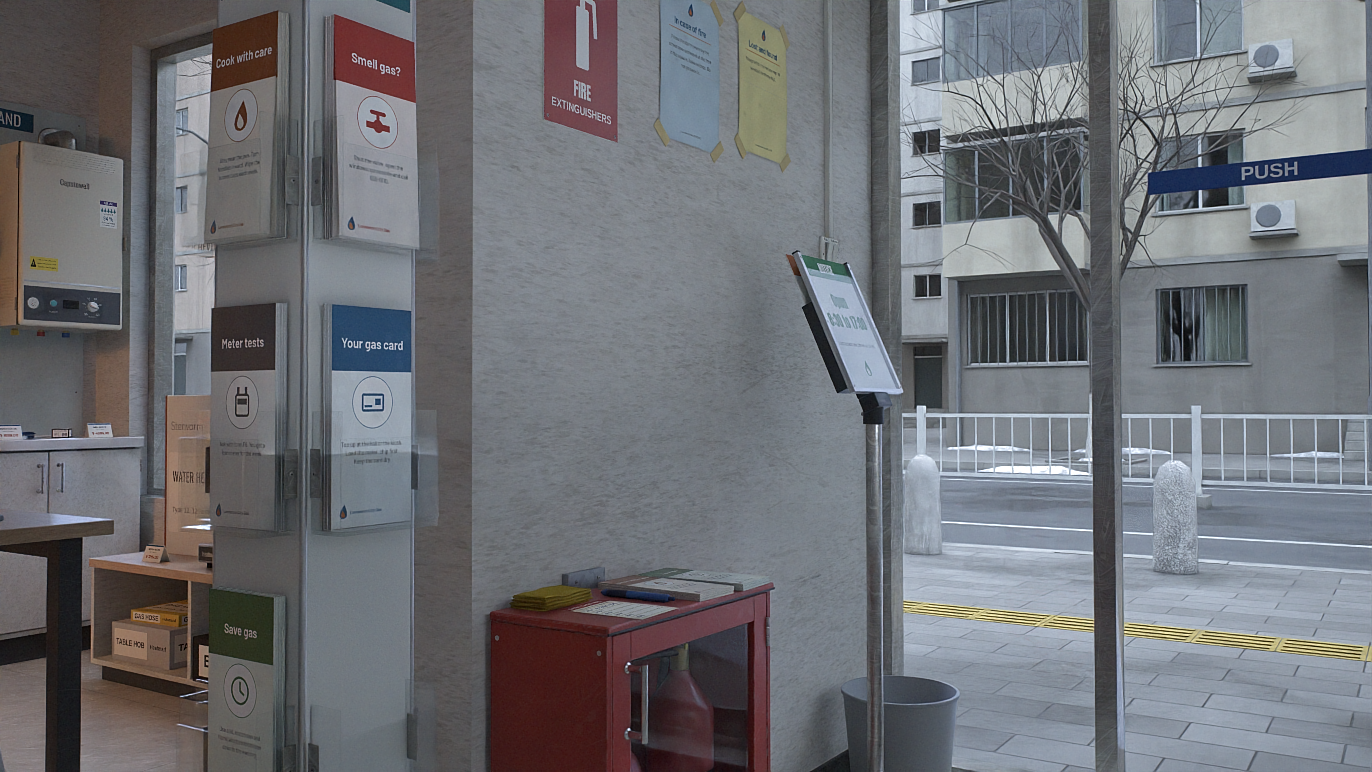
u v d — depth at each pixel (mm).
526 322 1801
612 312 1992
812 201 2649
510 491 1764
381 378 1093
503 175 1761
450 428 1720
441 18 1747
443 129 1740
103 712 3472
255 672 1042
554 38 1864
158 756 3036
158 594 4072
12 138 4521
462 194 1715
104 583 3907
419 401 1758
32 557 4146
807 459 2610
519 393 1785
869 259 2917
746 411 2379
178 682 3599
